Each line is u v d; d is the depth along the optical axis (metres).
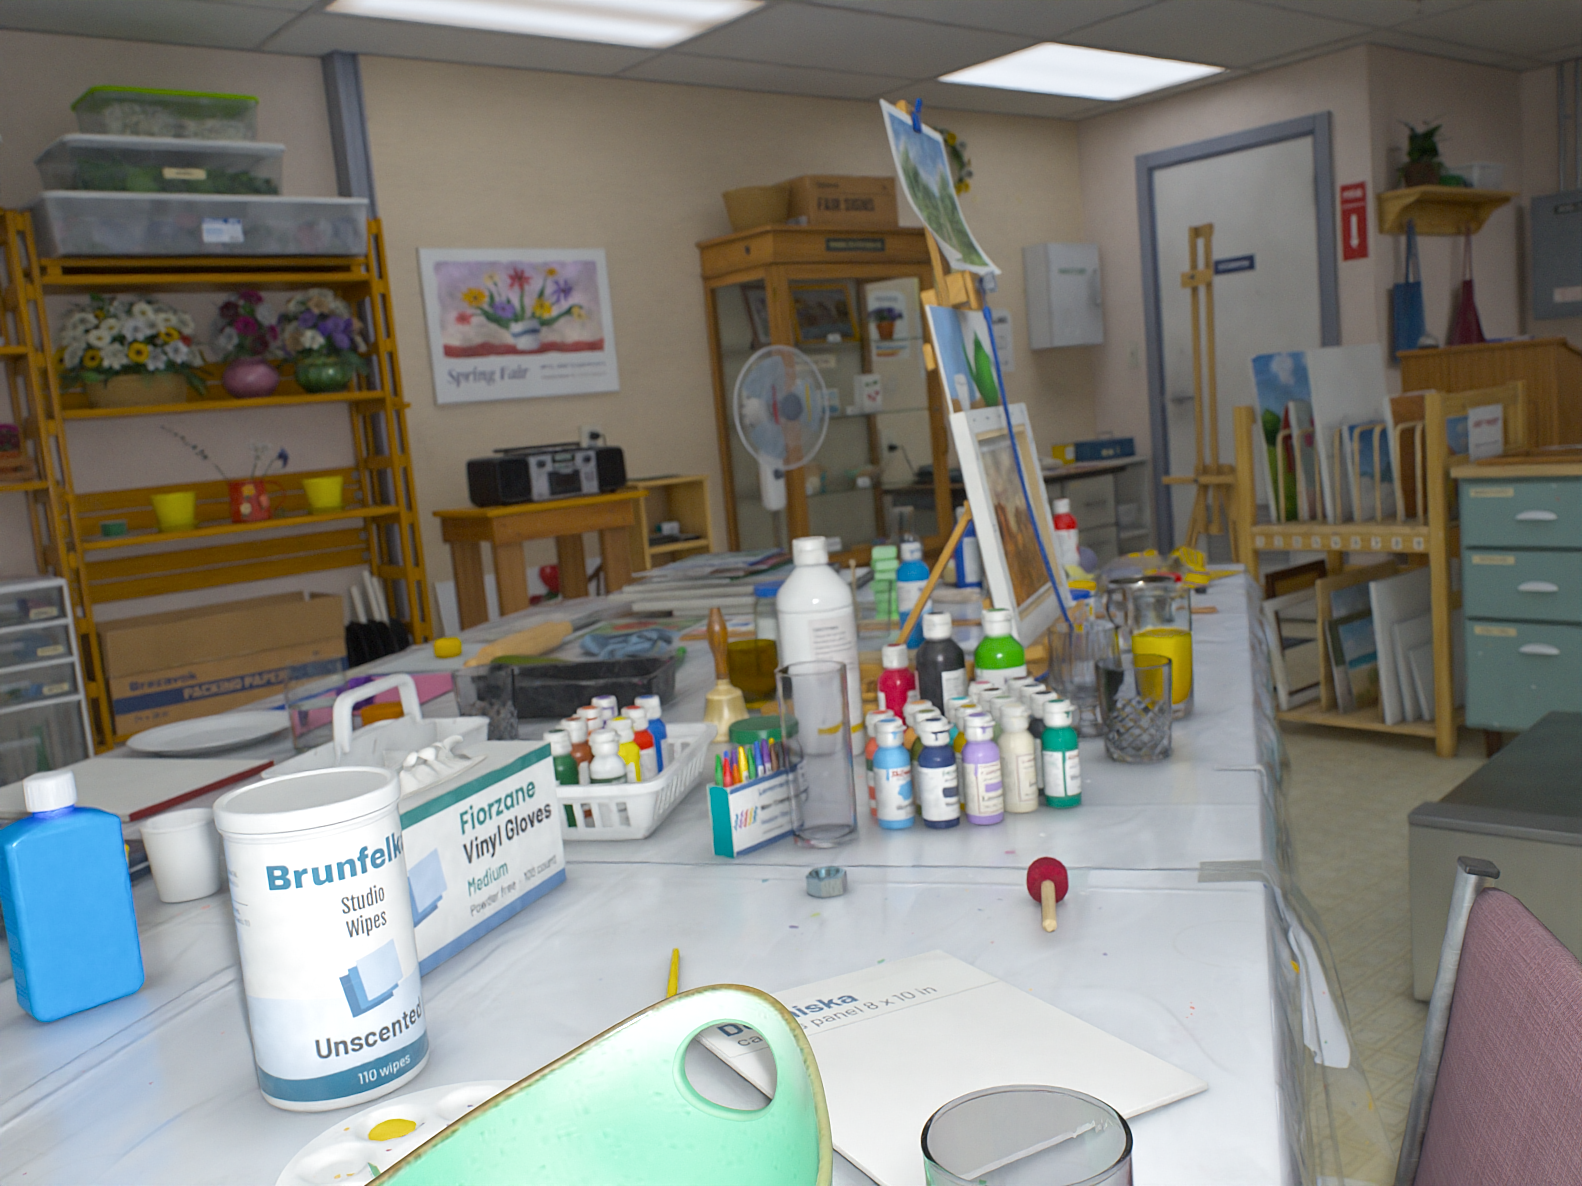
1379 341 5.663
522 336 4.748
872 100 5.724
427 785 1.094
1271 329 5.998
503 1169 0.617
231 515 4.050
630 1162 0.636
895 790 1.282
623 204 5.003
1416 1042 2.297
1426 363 4.637
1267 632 2.832
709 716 1.712
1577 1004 0.634
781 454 4.643
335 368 4.155
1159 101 6.240
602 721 1.455
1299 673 5.095
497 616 4.707
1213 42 5.269
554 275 4.818
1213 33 5.126
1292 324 5.921
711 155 5.243
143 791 1.671
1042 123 6.436
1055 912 1.003
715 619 1.703
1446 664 3.829
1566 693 3.603
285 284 4.111
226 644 3.948
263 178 3.922
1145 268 6.409
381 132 4.418
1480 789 2.557
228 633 3.943
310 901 0.822
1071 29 4.878
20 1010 1.046
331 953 0.828
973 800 1.277
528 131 4.749
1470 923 0.776
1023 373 6.420
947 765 1.269
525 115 4.740
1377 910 2.857
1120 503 6.665
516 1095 0.622
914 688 1.507
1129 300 6.517
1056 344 6.330
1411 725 3.960
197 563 4.163
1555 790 2.512
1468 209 6.074
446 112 4.556
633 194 5.029
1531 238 6.337
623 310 5.021
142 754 1.940
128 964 1.052
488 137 4.655
